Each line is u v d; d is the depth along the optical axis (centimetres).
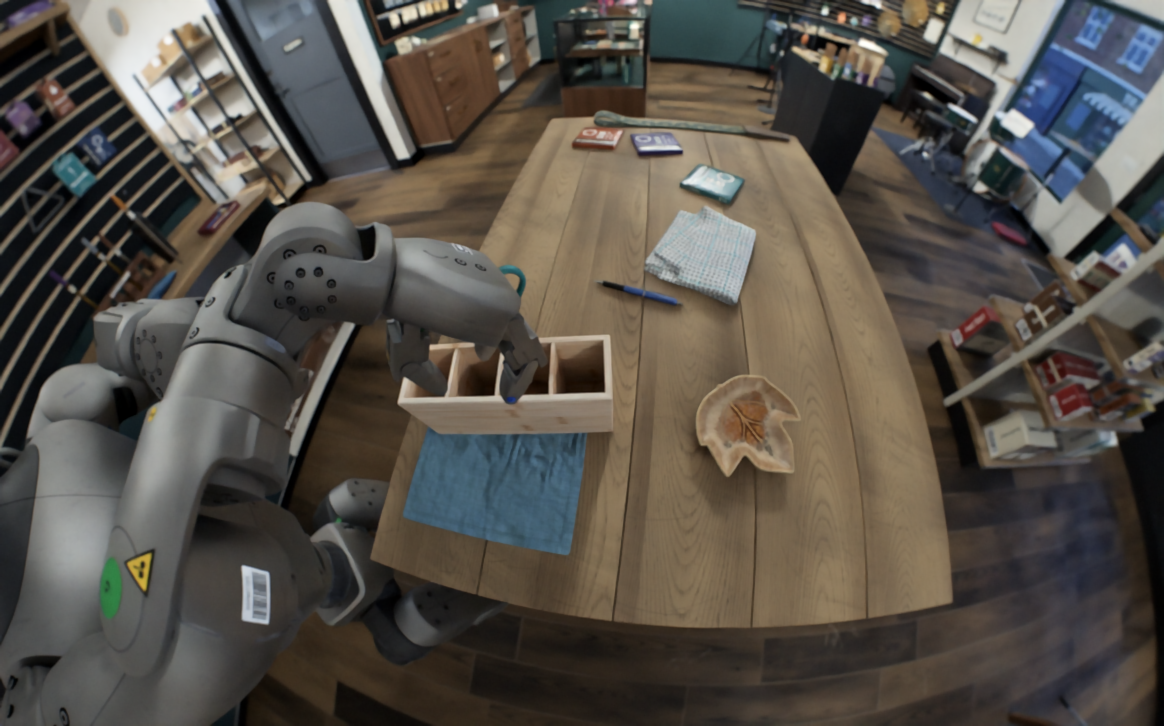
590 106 202.9
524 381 25.8
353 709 71.9
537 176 68.6
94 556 7.0
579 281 51.4
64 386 9.9
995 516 85.6
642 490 35.9
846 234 55.5
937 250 165.5
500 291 19.7
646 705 75.6
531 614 92.2
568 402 31.2
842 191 196.2
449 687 79.3
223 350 9.5
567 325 47.4
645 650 84.8
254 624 6.9
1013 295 144.3
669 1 297.8
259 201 81.0
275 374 11.7
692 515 34.1
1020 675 49.5
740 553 31.6
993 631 63.4
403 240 17.5
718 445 36.7
